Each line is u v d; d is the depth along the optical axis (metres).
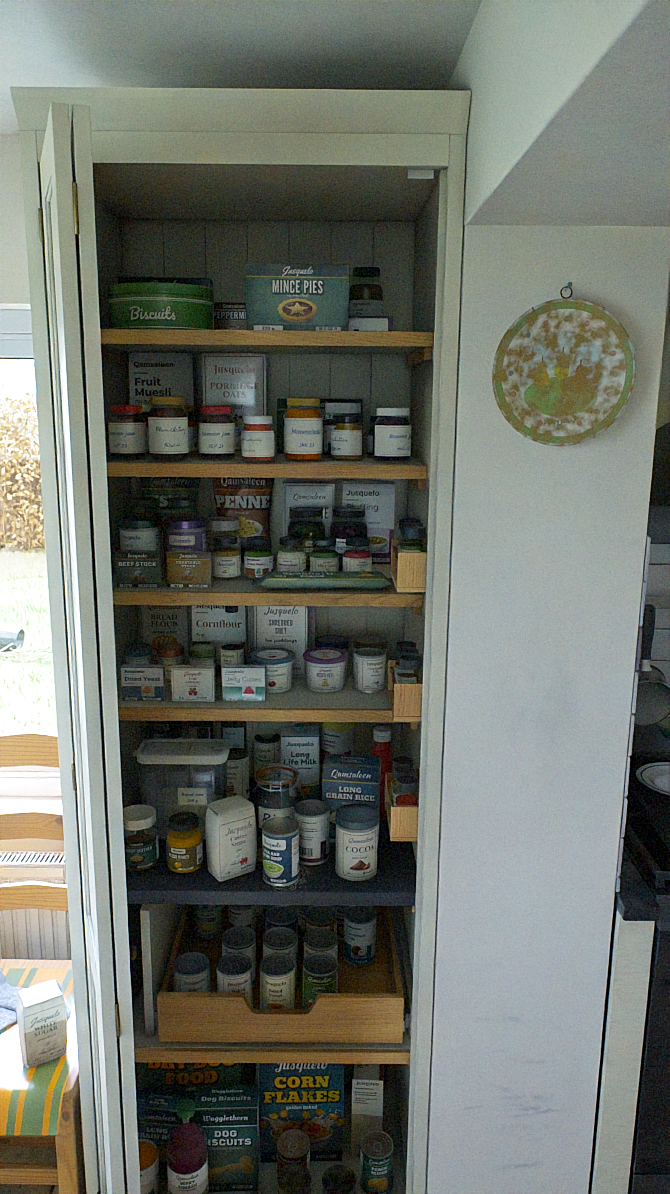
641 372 1.426
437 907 1.641
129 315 1.617
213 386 1.912
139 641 2.129
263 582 1.720
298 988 1.889
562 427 1.428
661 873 1.654
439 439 1.448
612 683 1.542
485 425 1.445
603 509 1.475
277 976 1.762
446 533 1.482
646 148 0.945
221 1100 1.922
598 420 1.422
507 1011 1.687
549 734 1.563
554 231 1.379
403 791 1.641
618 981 1.644
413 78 1.538
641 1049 1.677
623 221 1.339
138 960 1.987
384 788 1.971
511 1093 1.728
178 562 1.744
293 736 2.001
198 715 1.768
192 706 1.780
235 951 1.856
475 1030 1.696
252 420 1.666
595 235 1.381
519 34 0.985
